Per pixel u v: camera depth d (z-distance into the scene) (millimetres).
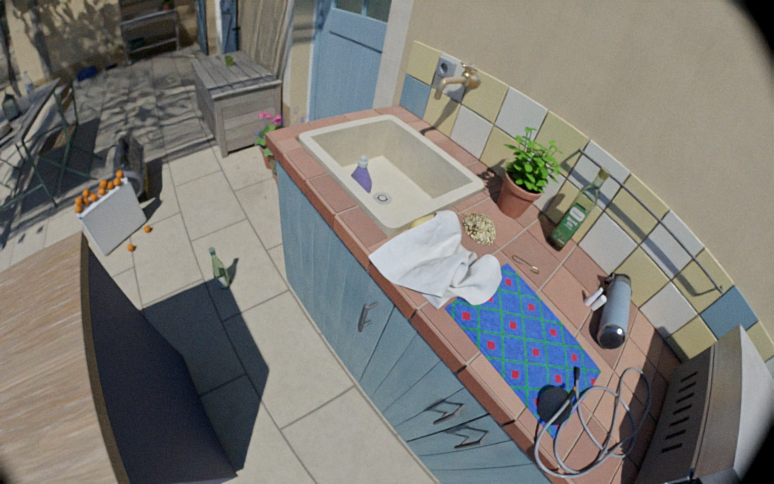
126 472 298
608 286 702
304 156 910
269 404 1175
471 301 641
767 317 309
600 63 573
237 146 2267
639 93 520
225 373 1224
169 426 600
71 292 441
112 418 359
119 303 669
